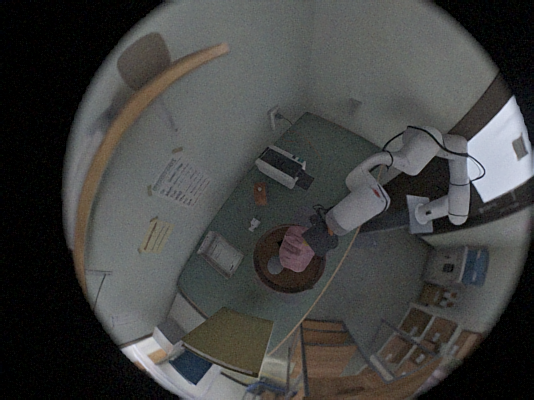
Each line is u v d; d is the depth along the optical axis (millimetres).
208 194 471
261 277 431
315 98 708
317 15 230
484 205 372
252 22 153
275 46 284
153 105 135
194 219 450
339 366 453
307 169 651
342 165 666
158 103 144
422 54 178
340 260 510
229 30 138
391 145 681
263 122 539
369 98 527
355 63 400
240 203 584
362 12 147
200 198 438
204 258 452
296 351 672
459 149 197
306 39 343
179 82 157
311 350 544
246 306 426
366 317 979
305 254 425
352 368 653
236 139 459
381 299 1050
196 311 384
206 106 268
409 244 1264
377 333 856
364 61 368
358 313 1006
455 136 201
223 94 288
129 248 175
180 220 377
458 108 232
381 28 182
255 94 393
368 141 737
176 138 242
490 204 314
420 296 982
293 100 623
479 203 413
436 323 436
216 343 185
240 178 627
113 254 110
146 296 228
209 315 386
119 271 121
